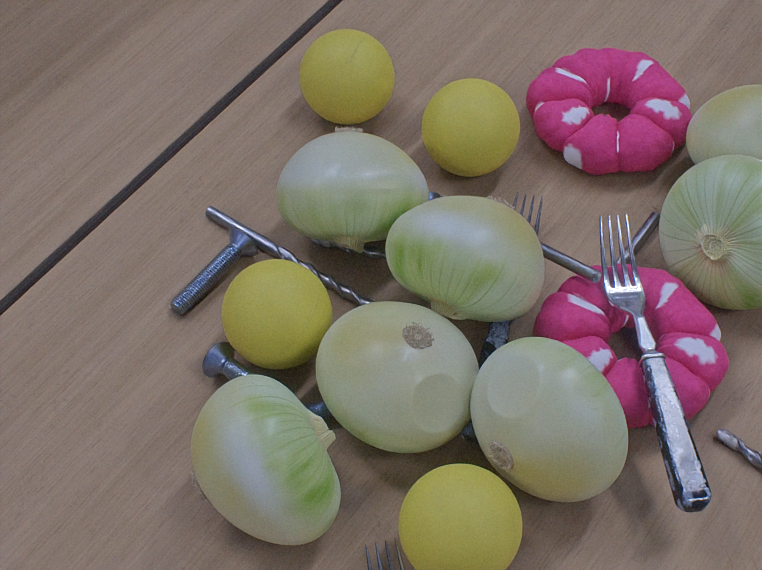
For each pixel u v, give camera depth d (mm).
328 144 855
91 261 903
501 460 745
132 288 888
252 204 934
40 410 828
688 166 956
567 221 924
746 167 829
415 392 756
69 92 1005
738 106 884
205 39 1042
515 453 733
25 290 901
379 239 871
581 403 723
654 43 1038
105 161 960
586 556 765
